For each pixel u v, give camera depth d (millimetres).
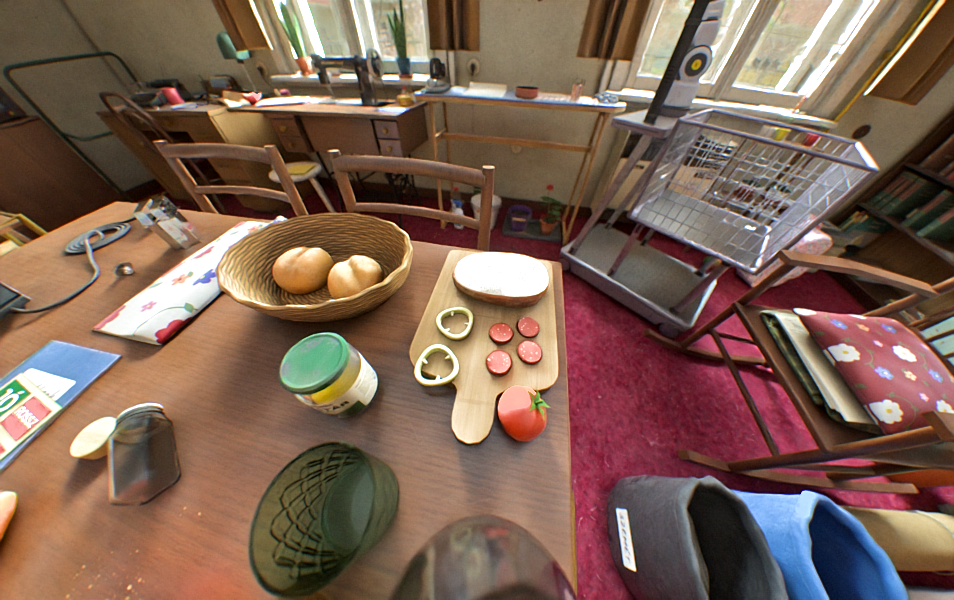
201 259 409
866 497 746
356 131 1341
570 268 1563
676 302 1181
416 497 208
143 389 259
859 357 559
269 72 1650
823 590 364
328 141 1416
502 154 1792
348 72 1666
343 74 1667
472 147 1796
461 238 1759
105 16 1502
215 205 2022
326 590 167
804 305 1396
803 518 432
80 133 1704
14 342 287
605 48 1106
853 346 576
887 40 963
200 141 1494
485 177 434
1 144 1185
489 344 298
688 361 1120
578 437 891
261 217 1896
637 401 987
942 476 650
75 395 244
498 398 270
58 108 1567
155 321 304
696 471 818
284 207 1958
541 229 1800
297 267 335
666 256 1443
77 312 328
